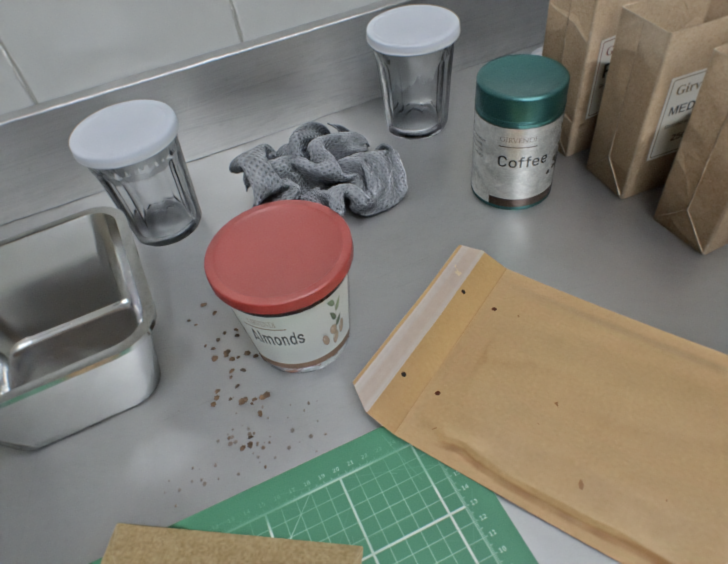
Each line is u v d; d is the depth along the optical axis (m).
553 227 0.492
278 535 0.340
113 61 0.539
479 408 0.370
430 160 0.574
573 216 0.499
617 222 0.488
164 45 0.548
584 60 0.482
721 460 0.337
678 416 0.357
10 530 0.363
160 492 0.369
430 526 0.334
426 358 0.401
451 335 0.416
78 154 0.451
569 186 0.526
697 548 0.308
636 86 0.443
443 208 0.524
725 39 0.417
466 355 0.405
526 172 0.481
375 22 0.552
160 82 0.549
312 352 0.396
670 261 0.453
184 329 0.460
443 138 0.597
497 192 0.503
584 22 0.464
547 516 0.331
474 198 0.529
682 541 0.312
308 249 0.371
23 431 0.368
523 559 0.317
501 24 0.667
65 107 0.529
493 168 0.488
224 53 0.560
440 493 0.346
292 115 0.632
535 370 0.389
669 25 0.458
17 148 0.535
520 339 0.406
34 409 0.355
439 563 0.320
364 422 0.387
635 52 0.432
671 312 0.421
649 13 0.443
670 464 0.339
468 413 0.369
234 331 0.453
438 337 0.411
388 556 0.326
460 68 0.684
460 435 0.363
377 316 0.448
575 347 0.401
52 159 0.555
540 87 0.441
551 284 0.450
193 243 0.528
